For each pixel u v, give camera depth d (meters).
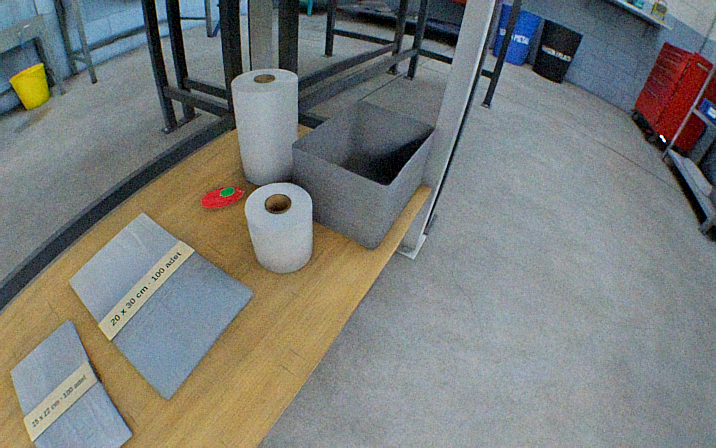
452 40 2.837
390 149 0.633
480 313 0.675
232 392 0.322
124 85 1.462
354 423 0.483
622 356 0.583
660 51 1.718
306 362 0.367
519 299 0.709
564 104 1.947
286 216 0.405
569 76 2.568
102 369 0.296
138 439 0.248
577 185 1.133
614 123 1.960
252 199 0.420
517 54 2.452
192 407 0.297
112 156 0.952
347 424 0.481
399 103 1.420
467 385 0.549
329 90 1.001
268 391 0.332
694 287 0.766
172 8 0.814
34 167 0.862
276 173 0.574
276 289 0.439
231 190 0.544
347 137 0.624
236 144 0.689
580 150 1.398
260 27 0.594
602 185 1.176
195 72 1.582
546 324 0.658
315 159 0.445
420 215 0.705
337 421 0.483
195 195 0.556
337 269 0.477
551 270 0.785
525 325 0.656
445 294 0.707
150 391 0.297
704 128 1.461
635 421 0.449
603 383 0.534
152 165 0.633
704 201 1.086
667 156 1.775
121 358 0.316
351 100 1.387
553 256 0.825
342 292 0.449
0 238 0.592
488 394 0.534
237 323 0.392
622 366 0.562
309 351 0.379
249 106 0.466
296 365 0.362
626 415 0.465
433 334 0.631
